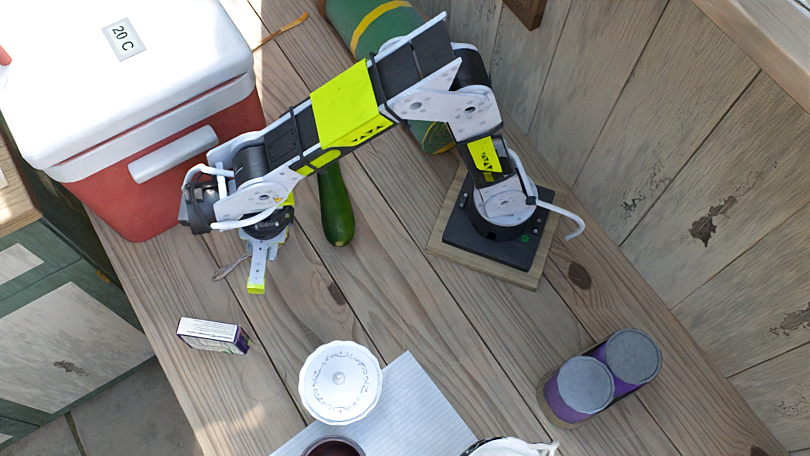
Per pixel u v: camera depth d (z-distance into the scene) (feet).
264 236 2.807
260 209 2.592
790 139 2.126
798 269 2.388
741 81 2.181
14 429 5.031
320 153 2.257
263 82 3.868
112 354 4.923
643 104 2.679
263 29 4.026
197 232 2.587
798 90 1.260
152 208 3.232
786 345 2.661
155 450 5.482
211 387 3.158
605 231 3.478
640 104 2.696
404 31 3.460
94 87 2.608
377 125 2.172
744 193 2.432
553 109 3.315
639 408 3.123
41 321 4.023
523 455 2.680
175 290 3.353
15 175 3.172
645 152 2.829
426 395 3.142
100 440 5.512
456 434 3.071
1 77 2.625
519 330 3.273
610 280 3.380
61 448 5.485
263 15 4.069
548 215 3.463
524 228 3.297
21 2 2.779
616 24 2.578
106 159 2.736
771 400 2.943
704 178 2.582
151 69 2.643
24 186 3.160
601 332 3.270
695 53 2.295
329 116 2.239
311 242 3.463
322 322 3.287
